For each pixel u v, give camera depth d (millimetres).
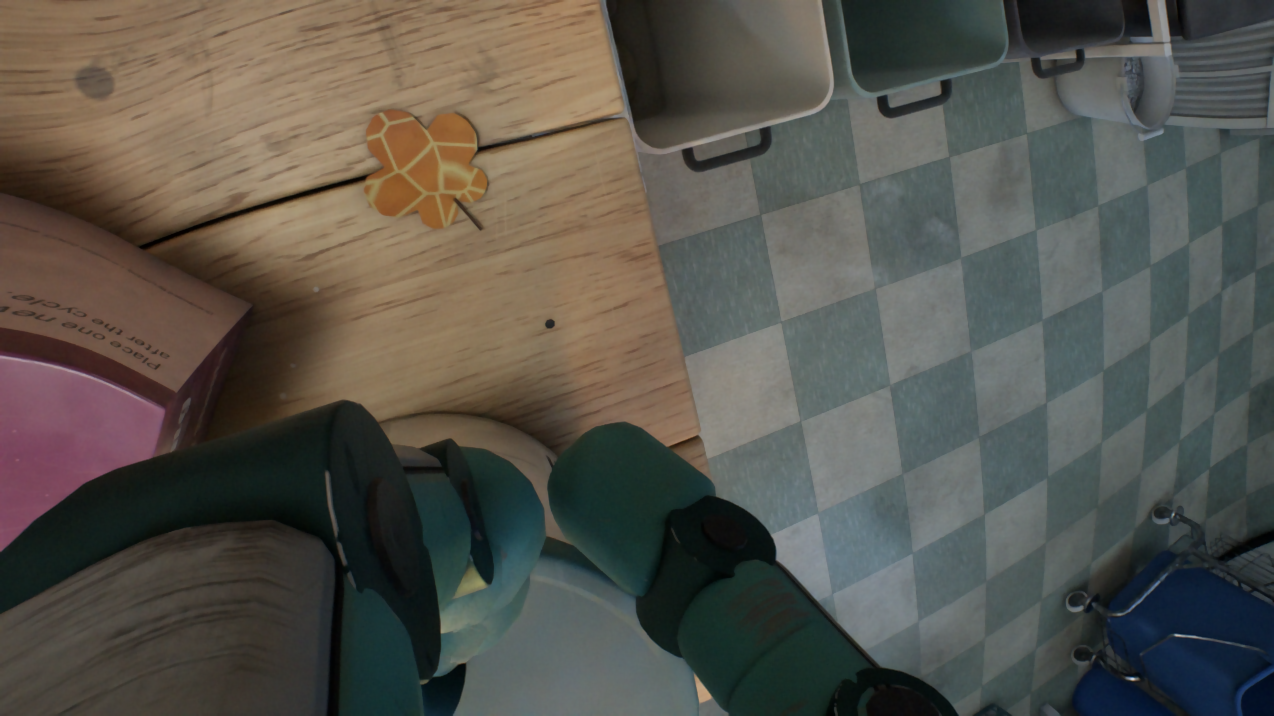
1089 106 1432
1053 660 1961
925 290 1470
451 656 77
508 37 252
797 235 1340
